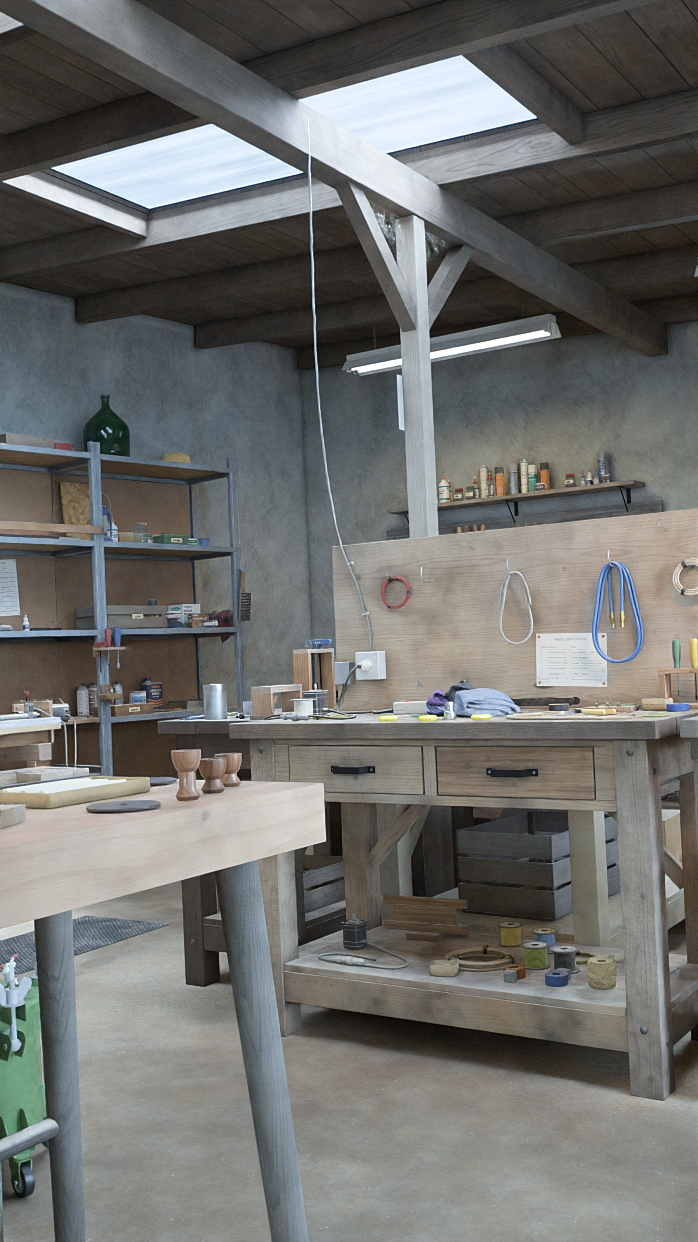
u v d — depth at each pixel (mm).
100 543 6352
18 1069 2441
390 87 4120
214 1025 3450
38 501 6577
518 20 3344
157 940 4541
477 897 3832
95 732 6775
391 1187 2353
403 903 3568
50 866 1405
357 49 3634
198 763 1725
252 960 1810
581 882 3484
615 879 4028
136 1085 2987
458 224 4692
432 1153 2504
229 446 7638
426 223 4518
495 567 3516
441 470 7541
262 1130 1818
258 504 7795
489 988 2987
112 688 6727
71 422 6790
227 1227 2218
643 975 2754
